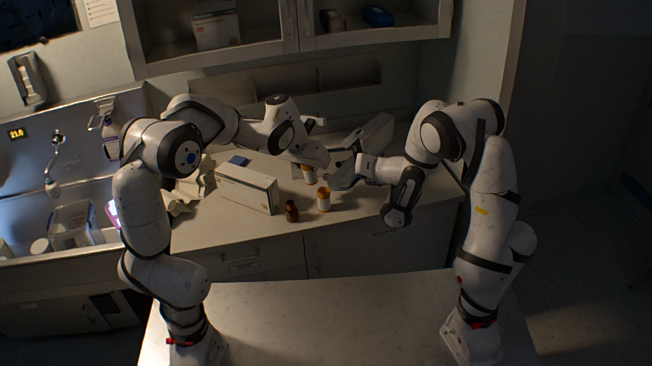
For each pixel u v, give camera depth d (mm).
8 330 1713
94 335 1980
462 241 1645
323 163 1277
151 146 762
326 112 1800
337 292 1276
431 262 1725
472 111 856
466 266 869
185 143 765
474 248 875
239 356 1099
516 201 839
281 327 1178
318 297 1263
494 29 1139
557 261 2276
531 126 1225
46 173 1300
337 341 1134
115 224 1439
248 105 1604
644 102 2239
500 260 861
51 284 1303
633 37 1935
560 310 1992
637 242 2307
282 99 1135
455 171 1608
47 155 1483
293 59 1612
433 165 1045
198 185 1528
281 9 1162
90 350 1898
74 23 1270
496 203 830
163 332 1159
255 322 1194
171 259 905
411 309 1208
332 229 1412
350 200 1484
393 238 1560
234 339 1146
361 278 1316
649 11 1844
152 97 1553
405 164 1065
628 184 2507
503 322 1136
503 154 802
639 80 2166
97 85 1452
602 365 1672
